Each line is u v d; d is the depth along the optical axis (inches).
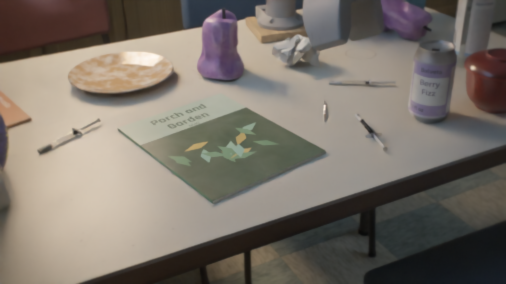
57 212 31.62
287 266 71.87
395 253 73.42
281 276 70.40
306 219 31.46
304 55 48.11
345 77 45.79
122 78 45.95
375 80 45.17
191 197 32.51
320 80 45.42
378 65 47.65
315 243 75.43
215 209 31.51
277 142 37.04
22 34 62.94
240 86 44.83
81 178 34.42
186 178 33.78
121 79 45.79
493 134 37.65
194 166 34.86
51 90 45.05
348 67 47.45
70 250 28.91
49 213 31.56
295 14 54.13
